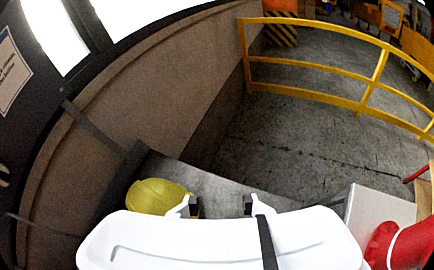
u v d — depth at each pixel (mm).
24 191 134
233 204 414
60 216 271
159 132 753
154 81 637
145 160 609
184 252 65
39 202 195
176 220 94
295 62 1269
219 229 85
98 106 416
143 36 482
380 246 121
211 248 69
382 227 161
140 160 601
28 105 140
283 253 59
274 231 78
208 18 851
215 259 61
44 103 189
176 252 65
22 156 131
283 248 62
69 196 325
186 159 1054
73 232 311
